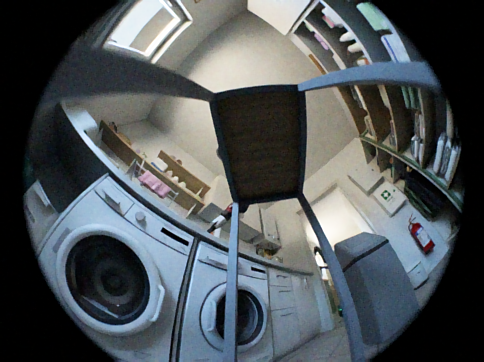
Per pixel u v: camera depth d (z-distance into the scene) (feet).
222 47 4.092
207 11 1.835
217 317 2.016
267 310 1.742
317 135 6.698
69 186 1.344
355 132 6.122
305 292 3.155
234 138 1.294
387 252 1.261
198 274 1.656
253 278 2.342
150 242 1.453
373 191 4.043
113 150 3.209
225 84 5.301
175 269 1.456
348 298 0.457
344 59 1.810
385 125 2.675
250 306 1.829
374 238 1.752
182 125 6.394
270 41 3.855
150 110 5.684
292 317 1.997
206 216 4.985
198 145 7.093
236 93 0.985
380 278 0.971
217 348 0.716
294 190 1.662
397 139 1.957
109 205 1.227
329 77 0.488
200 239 2.274
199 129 6.583
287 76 4.978
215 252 2.203
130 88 0.184
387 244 1.387
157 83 0.245
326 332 1.715
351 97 3.212
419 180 1.591
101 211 1.059
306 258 5.005
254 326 1.401
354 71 0.296
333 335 1.255
